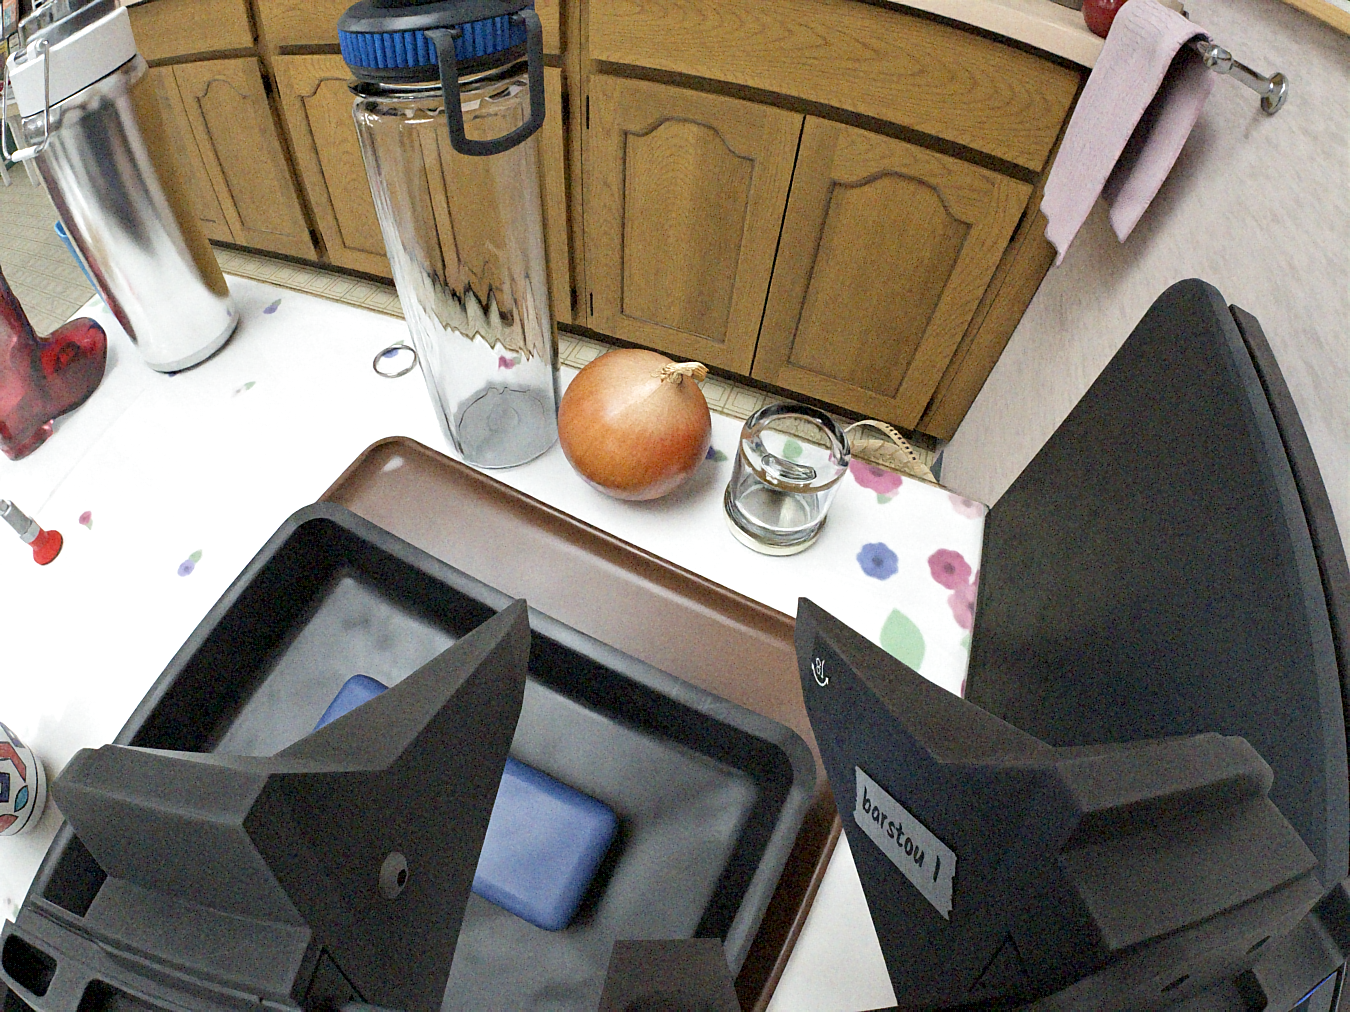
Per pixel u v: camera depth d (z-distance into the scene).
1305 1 0.247
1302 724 0.174
